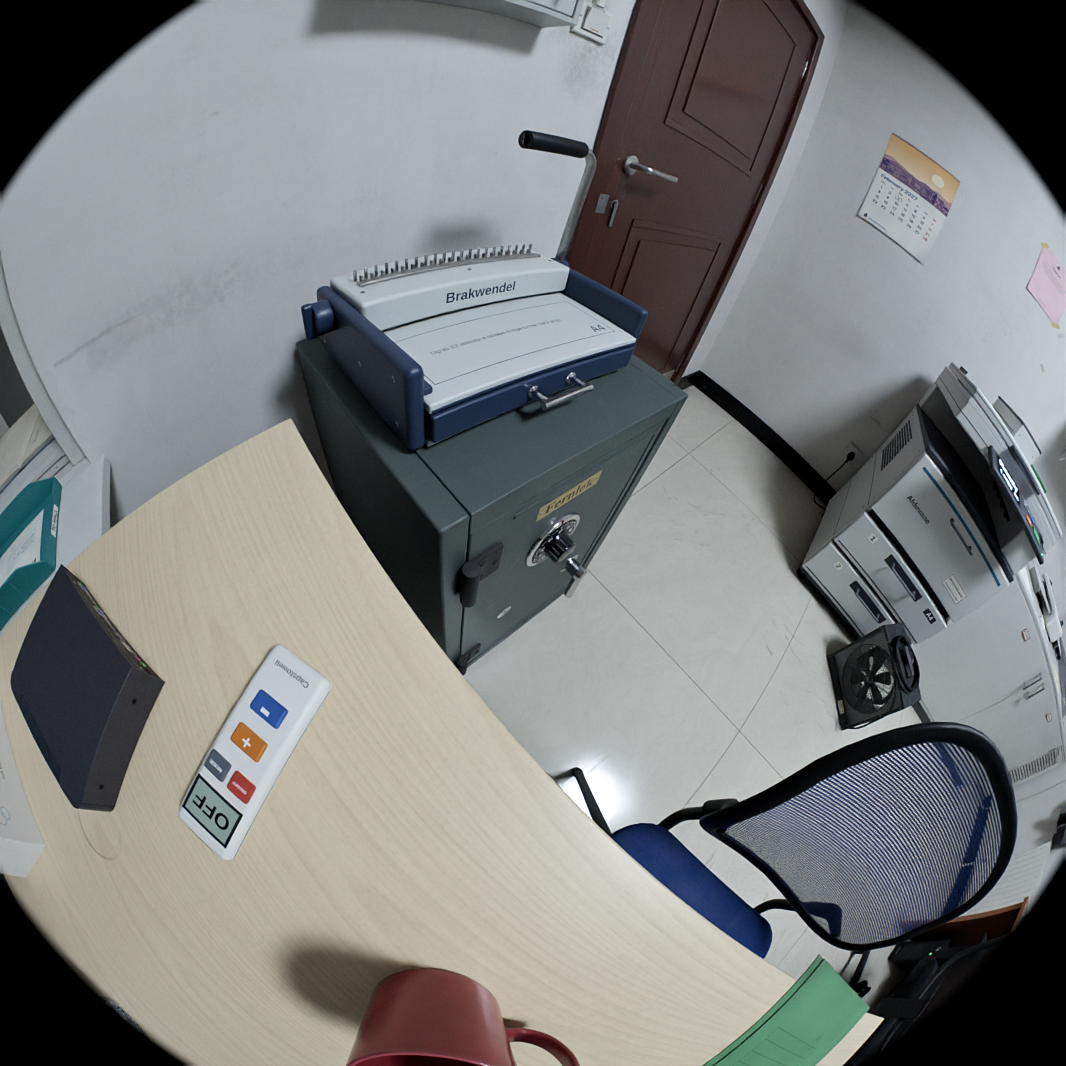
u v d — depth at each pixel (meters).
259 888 0.130
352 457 0.480
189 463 0.471
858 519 0.992
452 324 0.425
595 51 0.282
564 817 0.198
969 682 0.765
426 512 0.350
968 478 0.742
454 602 0.498
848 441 1.393
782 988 0.104
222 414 0.469
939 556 0.761
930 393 0.863
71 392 0.226
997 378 0.606
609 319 0.505
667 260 0.932
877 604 1.026
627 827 0.436
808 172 0.811
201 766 0.152
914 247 0.657
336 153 0.290
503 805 0.198
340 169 0.314
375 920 0.140
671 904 0.167
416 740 0.211
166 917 0.081
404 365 0.300
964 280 0.538
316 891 0.141
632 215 0.712
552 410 0.460
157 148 0.111
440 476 0.374
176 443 0.429
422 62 0.221
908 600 0.908
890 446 1.068
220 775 0.152
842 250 0.943
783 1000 0.093
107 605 0.192
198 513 0.259
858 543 1.022
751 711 0.995
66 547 0.241
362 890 0.150
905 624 0.939
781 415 1.627
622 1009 0.113
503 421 0.433
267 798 0.167
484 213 0.517
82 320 0.187
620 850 0.189
